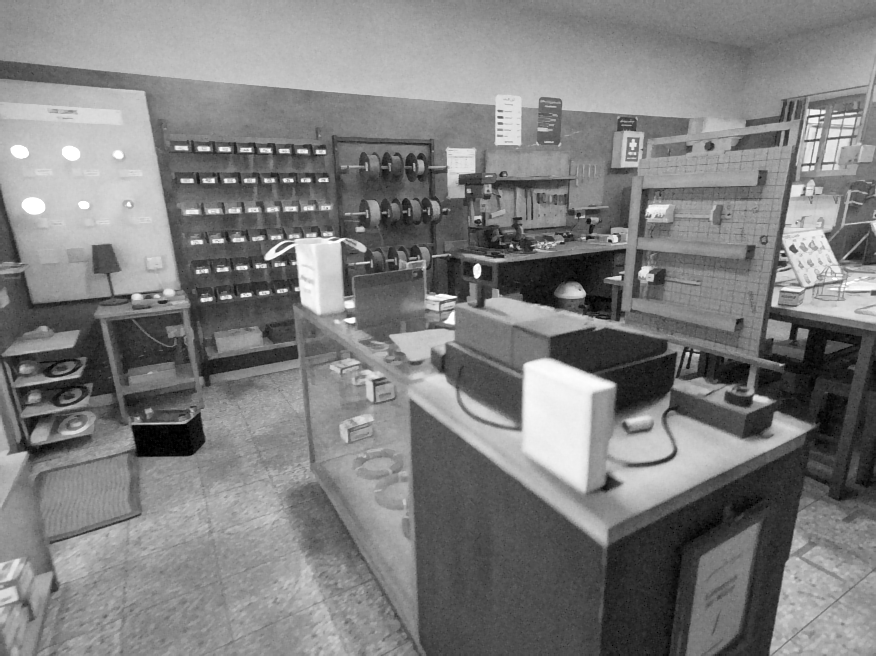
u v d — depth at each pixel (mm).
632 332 1014
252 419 3124
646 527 732
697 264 2339
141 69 3097
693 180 2230
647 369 1047
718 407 940
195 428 2741
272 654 1540
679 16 4759
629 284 2617
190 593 1782
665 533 763
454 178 4368
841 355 3476
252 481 2452
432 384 1200
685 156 2308
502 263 1051
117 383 3016
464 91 4230
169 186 3303
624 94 5160
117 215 3161
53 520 2202
